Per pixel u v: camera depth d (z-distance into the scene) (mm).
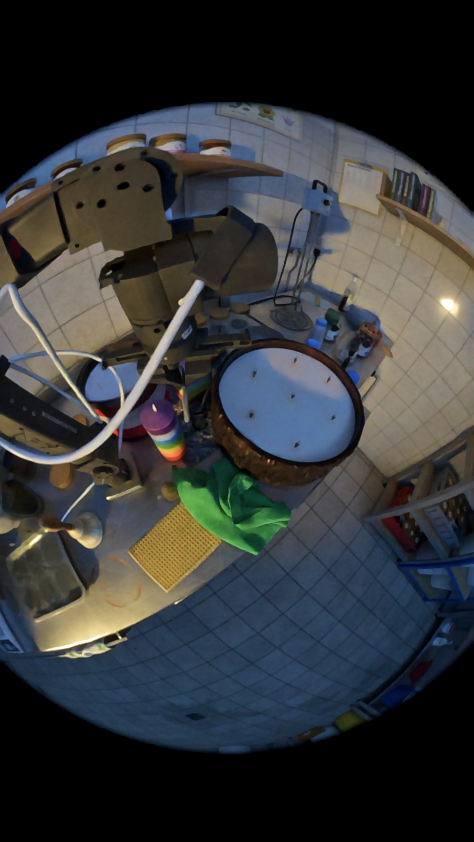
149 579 311
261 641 748
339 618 788
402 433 990
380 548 1016
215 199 347
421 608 641
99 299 426
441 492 530
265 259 101
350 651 605
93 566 306
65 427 222
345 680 415
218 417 351
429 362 636
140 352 197
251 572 994
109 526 356
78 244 60
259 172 196
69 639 179
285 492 412
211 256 91
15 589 201
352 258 648
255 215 460
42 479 386
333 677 473
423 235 252
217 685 527
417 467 938
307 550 1055
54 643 149
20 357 140
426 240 259
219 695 461
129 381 379
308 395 409
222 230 80
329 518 1151
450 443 679
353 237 551
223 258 94
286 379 427
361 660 518
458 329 398
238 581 965
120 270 92
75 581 275
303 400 401
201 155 110
